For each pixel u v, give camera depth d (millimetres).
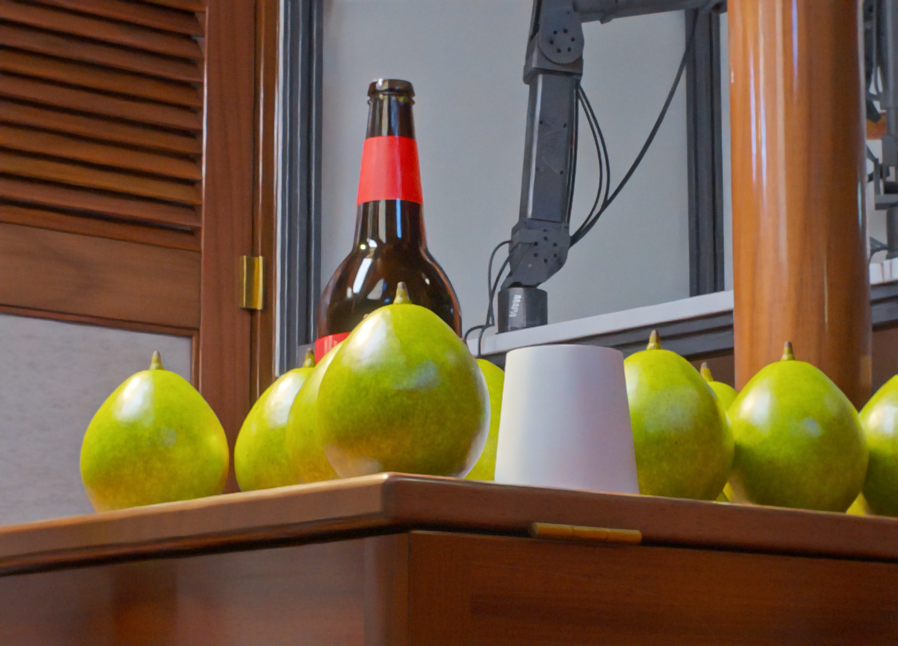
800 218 1647
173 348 3423
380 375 1086
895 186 2510
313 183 3263
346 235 3340
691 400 1221
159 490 1278
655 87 3782
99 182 3374
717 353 2679
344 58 3378
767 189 1659
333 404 1096
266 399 1296
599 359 1165
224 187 3503
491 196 3526
